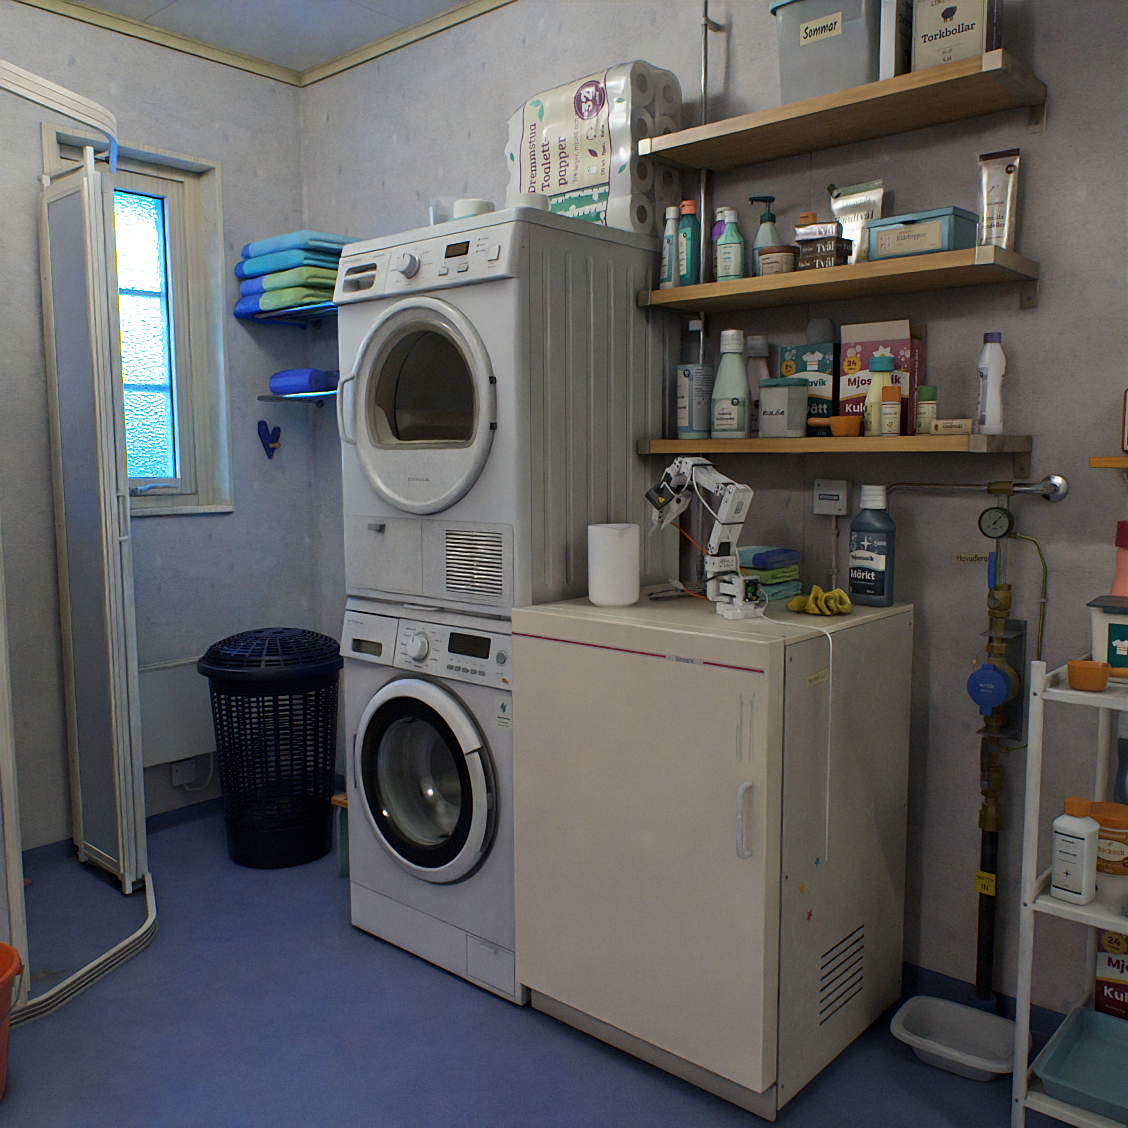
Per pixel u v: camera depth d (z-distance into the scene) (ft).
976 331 6.950
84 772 9.757
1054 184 6.555
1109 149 6.334
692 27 8.207
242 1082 6.553
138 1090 6.476
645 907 6.376
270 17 10.085
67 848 10.217
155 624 10.753
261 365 11.471
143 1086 6.517
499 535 7.120
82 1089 6.489
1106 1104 5.465
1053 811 6.880
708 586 6.690
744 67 7.933
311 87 11.497
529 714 6.903
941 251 6.294
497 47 9.604
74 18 9.724
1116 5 6.245
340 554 11.864
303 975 7.894
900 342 6.970
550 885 6.907
